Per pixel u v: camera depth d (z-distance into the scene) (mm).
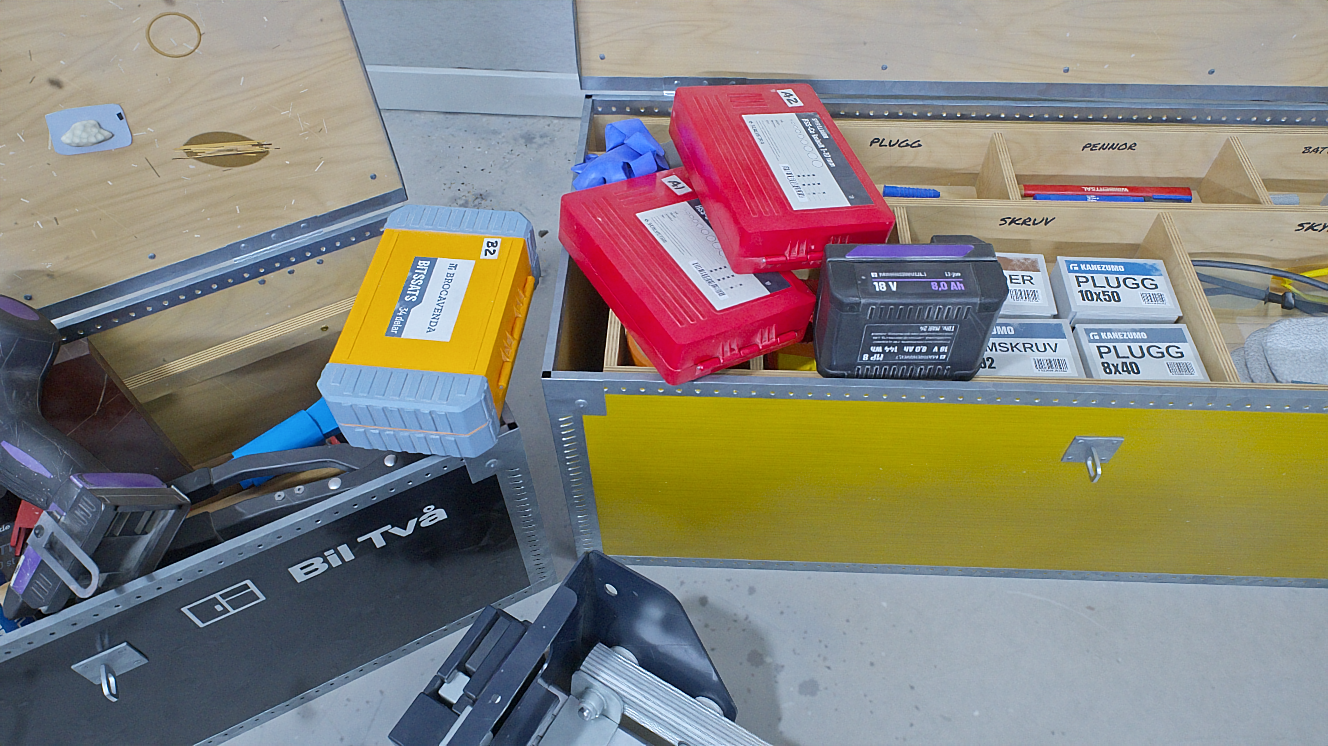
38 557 552
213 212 699
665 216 664
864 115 803
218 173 683
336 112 696
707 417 647
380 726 758
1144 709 758
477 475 648
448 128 1231
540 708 661
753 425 653
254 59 646
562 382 619
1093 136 792
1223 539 757
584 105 796
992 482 701
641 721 674
